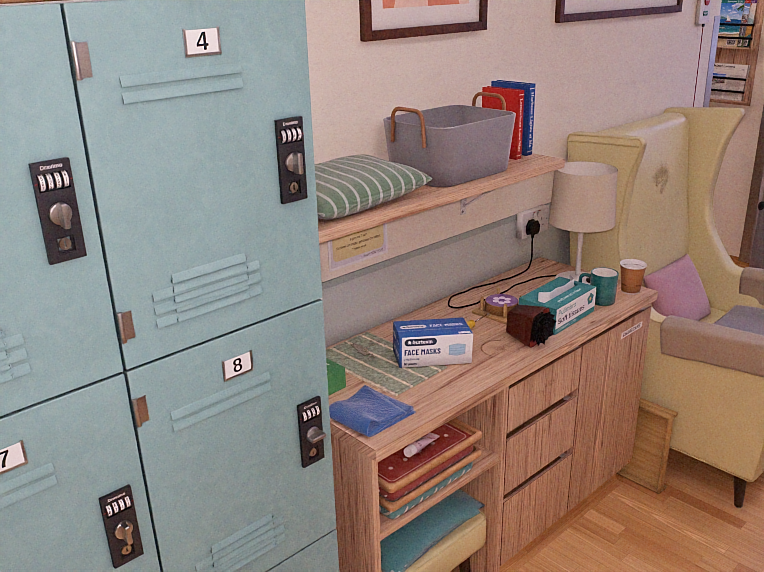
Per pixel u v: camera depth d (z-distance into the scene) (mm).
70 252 996
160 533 1232
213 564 1329
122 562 1186
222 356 1223
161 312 1120
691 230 2949
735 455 2386
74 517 1113
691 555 2283
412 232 2130
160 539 1235
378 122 1930
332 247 1936
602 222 2208
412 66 1959
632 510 2485
